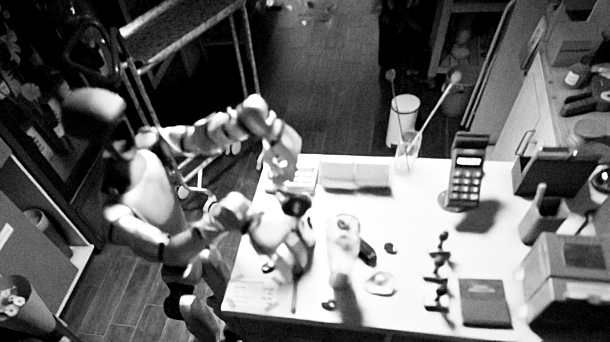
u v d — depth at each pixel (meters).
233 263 2.208
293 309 0.953
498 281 0.928
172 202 1.027
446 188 1.087
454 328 0.887
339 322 0.924
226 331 1.947
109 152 0.824
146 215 0.945
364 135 2.605
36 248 1.857
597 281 0.783
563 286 0.779
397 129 2.377
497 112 2.260
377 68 2.946
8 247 1.709
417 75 2.855
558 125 1.330
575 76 1.373
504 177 1.085
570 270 0.794
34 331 1.728
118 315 2.119
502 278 0.935
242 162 2.601
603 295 0.755
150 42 1.656
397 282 0.959
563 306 0.778
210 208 2.306
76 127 0.775
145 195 0.933
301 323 0.961
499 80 2.105
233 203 0.774
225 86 3.035
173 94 2.933
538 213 0.897
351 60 3.029
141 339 2.033
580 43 1.397
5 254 1.698
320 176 1.159
